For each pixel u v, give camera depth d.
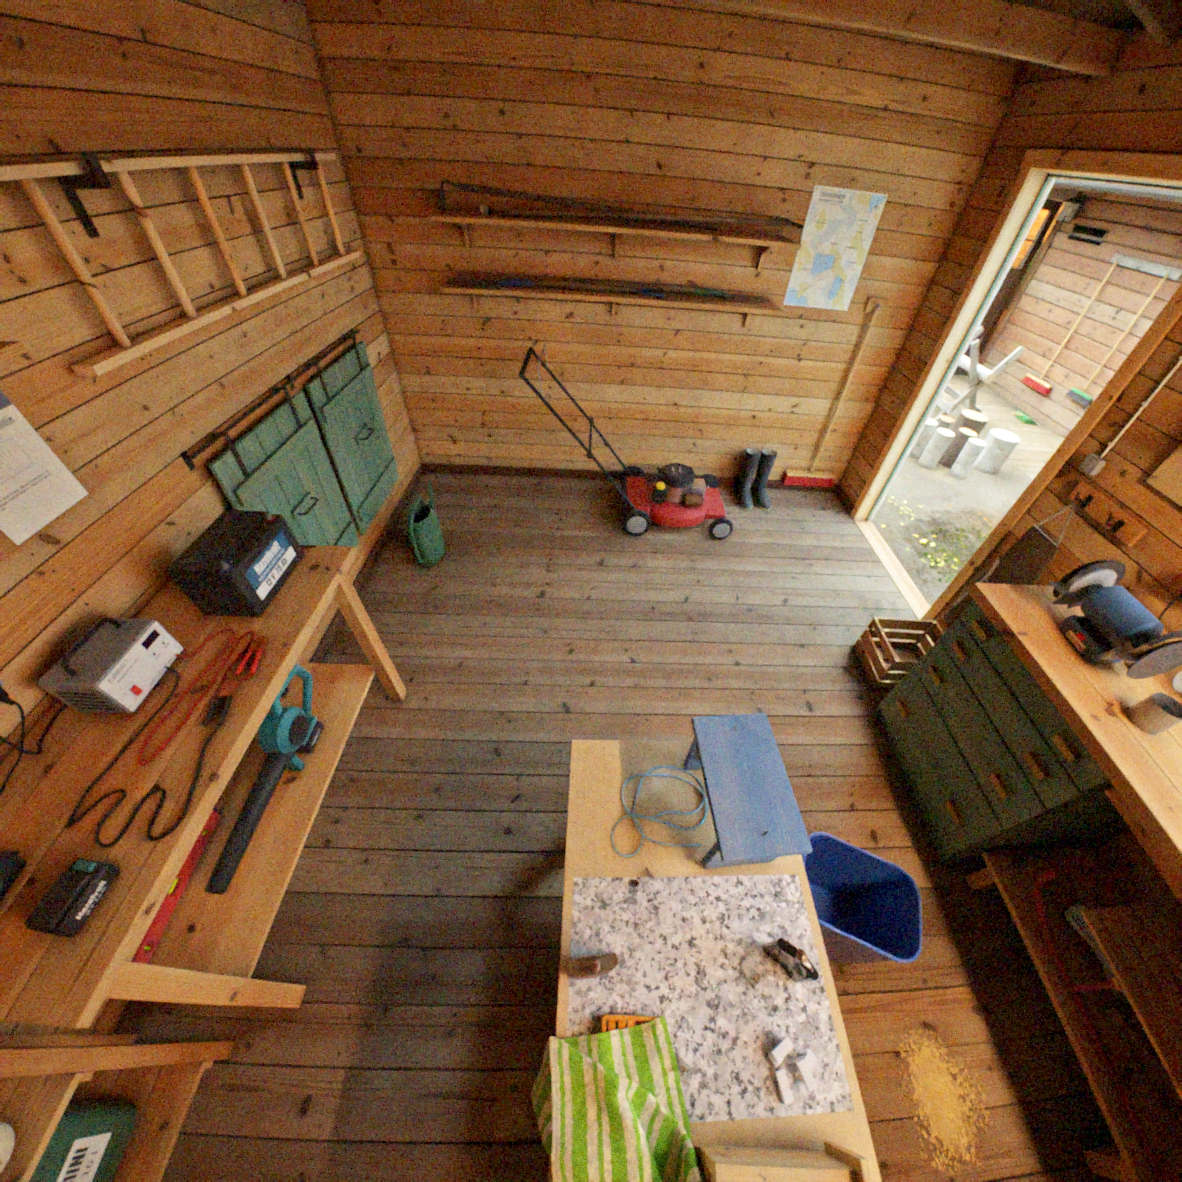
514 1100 1.169
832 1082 0.784
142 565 1.243
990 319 5.542
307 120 1.834
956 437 3.853
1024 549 1.856
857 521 3.260
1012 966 1.428
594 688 2.129
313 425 1.919
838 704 2.143
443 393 2.971
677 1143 0.713
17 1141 0.715
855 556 2.972
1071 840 1.513
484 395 2.986
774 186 2.215
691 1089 0.773
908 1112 1.178
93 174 0.960
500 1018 1.291
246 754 1.669
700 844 1.068
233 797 1.447
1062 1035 1.297
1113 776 1.043
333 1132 1.099
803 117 2.025
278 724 1.404
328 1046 1.217
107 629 1.023
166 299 1.270
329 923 1.424
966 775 1.539
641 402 3.034
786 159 2.197
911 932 1.216
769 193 2.237
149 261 1.208
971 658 1.539
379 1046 1.227
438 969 1.363
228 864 1.209
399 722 1.944
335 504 2.173
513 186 2.212
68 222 0.995
